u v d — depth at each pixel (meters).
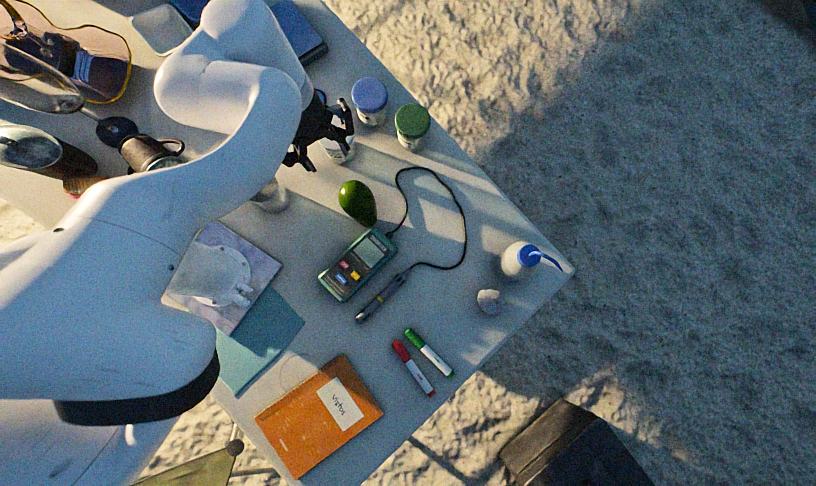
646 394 1.724
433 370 0.934
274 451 0.874
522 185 1.811
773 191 1.934
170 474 1.128
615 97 1.925
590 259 1.790
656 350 1.757
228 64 0.434
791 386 1.793
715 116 1.965
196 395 0.390
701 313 1.804
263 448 0.873
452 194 0.998
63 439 0.389
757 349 1.805
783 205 1.928
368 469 0.888
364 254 0.928
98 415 0.368
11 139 0.828
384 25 1.862
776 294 1.854
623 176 1.867
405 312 0.948
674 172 1.896
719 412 1.744
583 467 1.303
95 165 0.926
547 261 1.001
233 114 0.429
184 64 0.433
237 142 0.397
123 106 0.955
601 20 1.983
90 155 0.931
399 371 0.926
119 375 0.350
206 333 0.395
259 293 0.911
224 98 0.424
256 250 0.925
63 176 0.882
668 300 1.798
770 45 2.053
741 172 1.933
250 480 1.522
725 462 1.713
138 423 0.374
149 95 0.965
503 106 1.860
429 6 1.900
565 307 1.746
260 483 1.524
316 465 0.879
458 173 1.013
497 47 1.903
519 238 1.003
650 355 1.751
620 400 1.709
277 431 0.871
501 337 0.961
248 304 0.874
